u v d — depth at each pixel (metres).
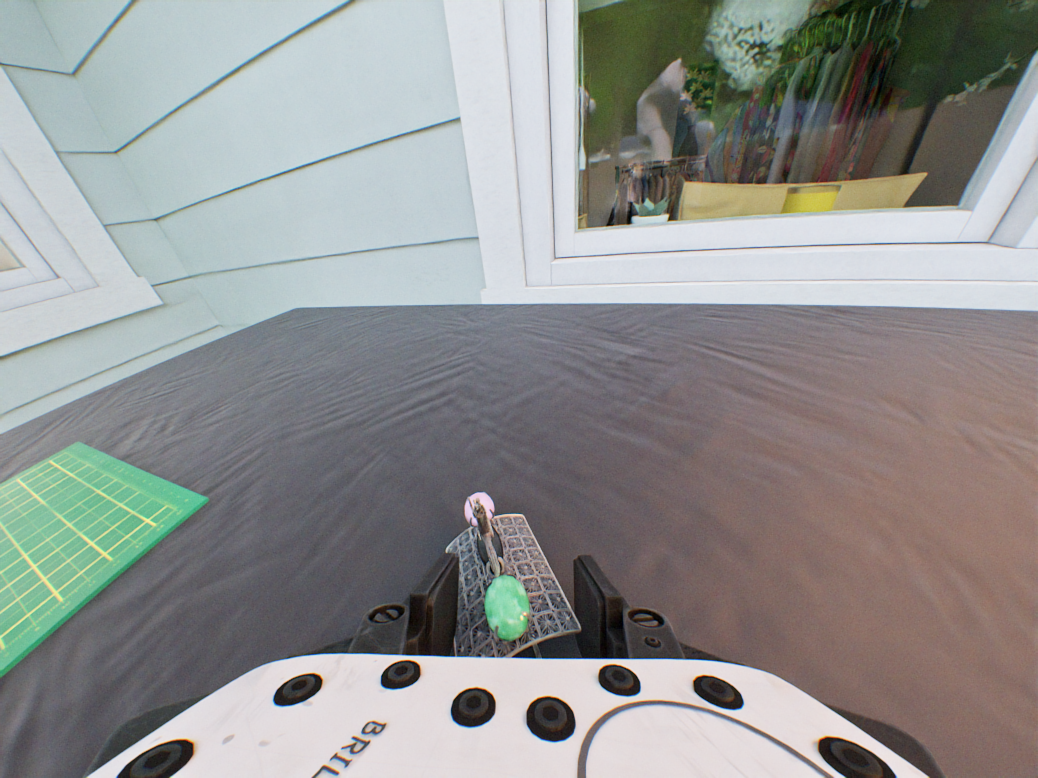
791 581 0.118
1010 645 0.088
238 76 0.527
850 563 0.119
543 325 0.398
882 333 0.276
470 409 0.253
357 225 0.623
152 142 0.680
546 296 0.562
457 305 0.534
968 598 0.101
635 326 0.359
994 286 0.344
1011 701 0.077
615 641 0.070
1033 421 0.163
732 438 0.189
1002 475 0.138
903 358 0.237
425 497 0.180
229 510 0.187
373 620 0.072
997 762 0.069
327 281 0.743
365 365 0.359
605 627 0.077
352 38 0.441
